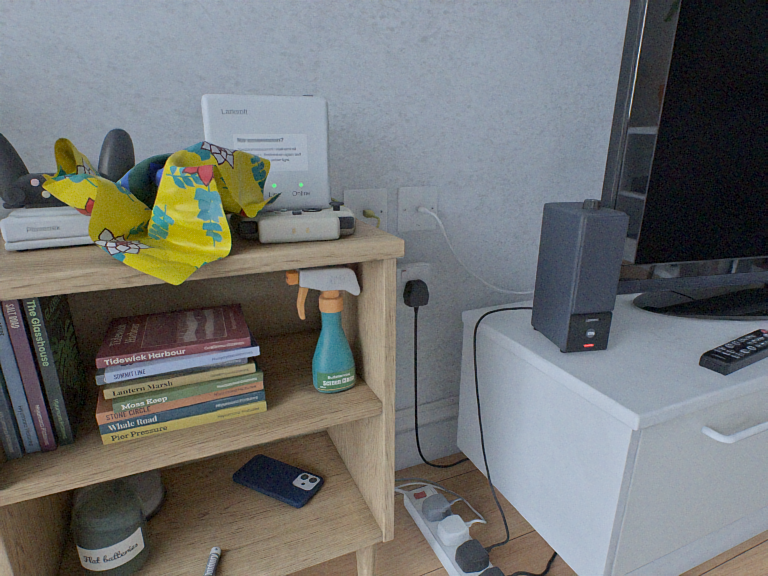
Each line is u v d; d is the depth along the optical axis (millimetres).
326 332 656
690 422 682
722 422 719
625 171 823
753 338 789
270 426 598
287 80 780
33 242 515
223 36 726
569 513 762
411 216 935
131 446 560
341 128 839
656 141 821
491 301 1093
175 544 703
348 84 821
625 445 642
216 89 743
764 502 866
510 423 877
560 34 957
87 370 738
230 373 602
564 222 751
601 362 754
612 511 679
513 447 878
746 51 804
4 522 512
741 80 819
